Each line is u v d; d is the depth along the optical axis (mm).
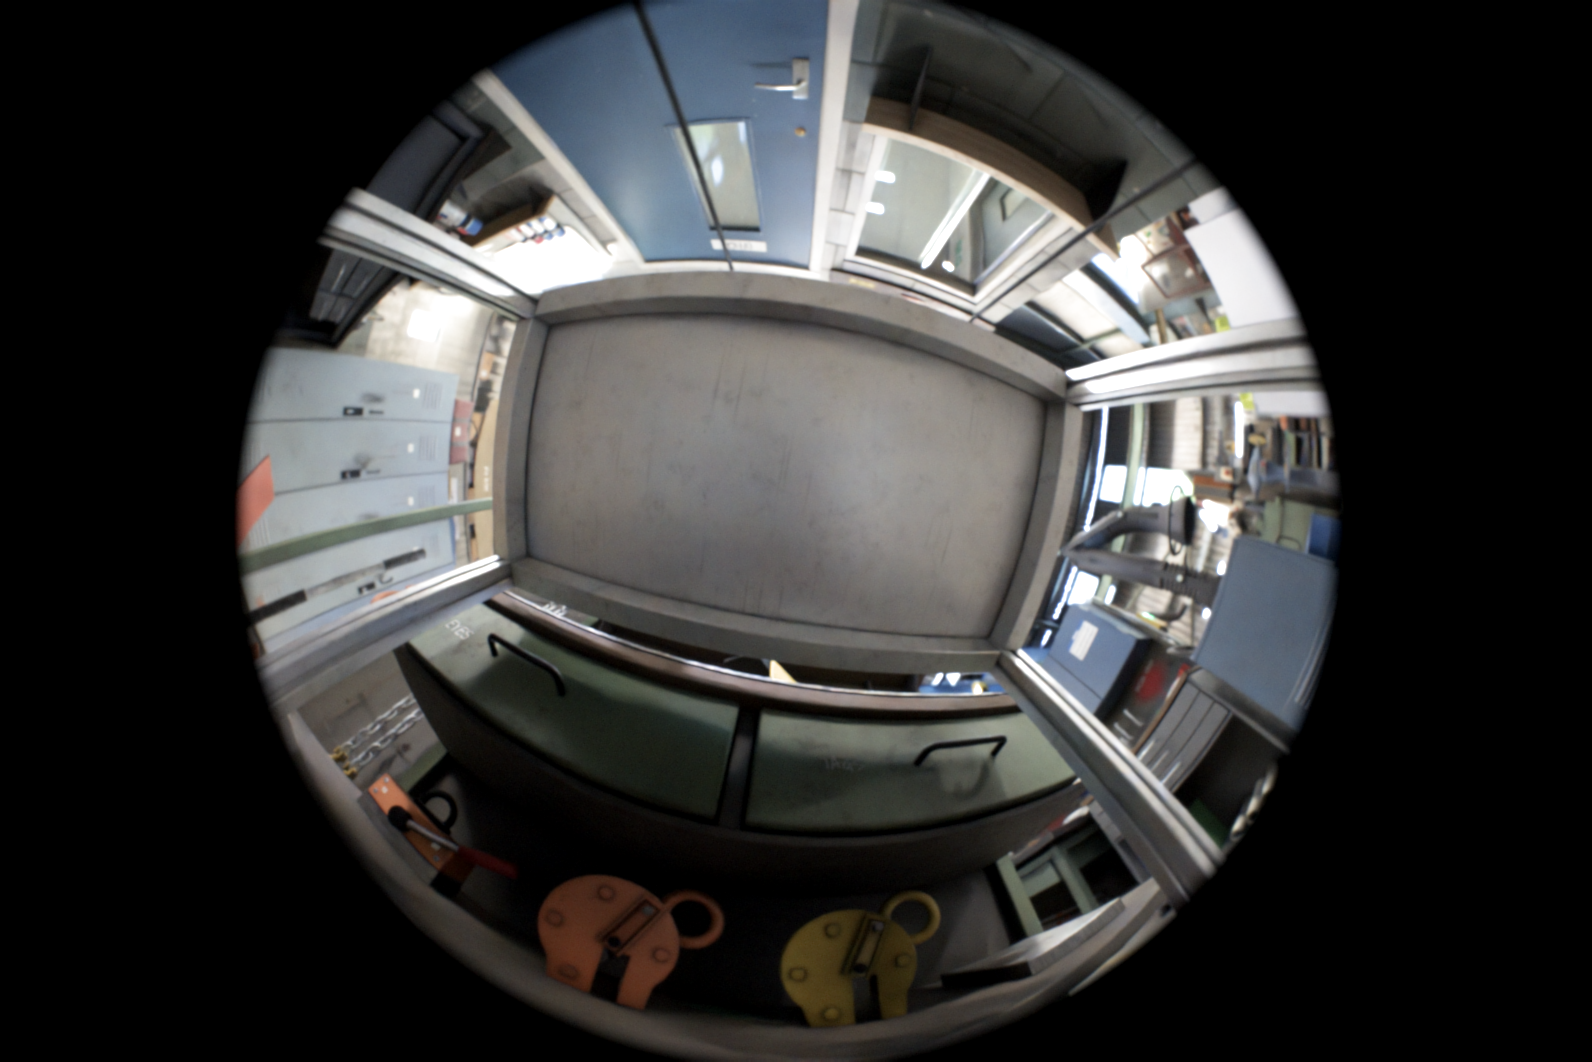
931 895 190
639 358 271
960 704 323
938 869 189
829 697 324
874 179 551
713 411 283
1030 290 803
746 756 242
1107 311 2497
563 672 254
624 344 267
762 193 699
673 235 974
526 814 195
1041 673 240
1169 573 634
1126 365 139
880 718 312
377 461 621
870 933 92
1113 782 83
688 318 262
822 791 199
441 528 1246
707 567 316
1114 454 5085
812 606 323
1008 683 264
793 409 282
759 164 541
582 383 275
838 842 155
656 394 280
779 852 155
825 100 241
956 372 269
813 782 208
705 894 143
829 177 570
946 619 326
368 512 596
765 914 174
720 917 119
